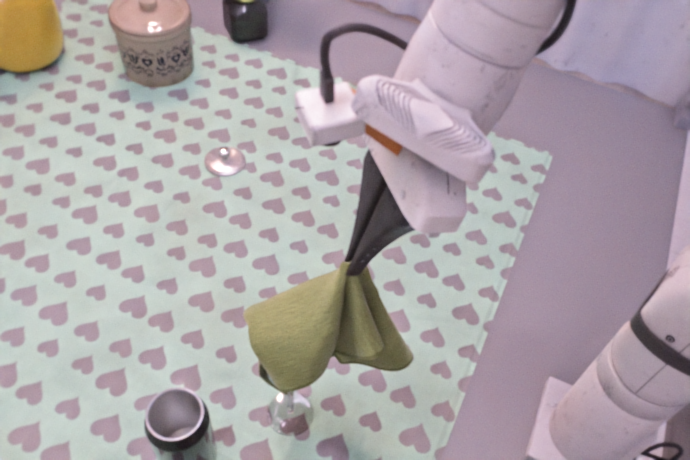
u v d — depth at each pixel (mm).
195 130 1035
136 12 1030
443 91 365
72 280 832
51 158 966
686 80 1153
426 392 776
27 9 993
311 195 967
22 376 742
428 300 864
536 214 987
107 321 798
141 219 907
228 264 871
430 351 813
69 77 1090
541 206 999
